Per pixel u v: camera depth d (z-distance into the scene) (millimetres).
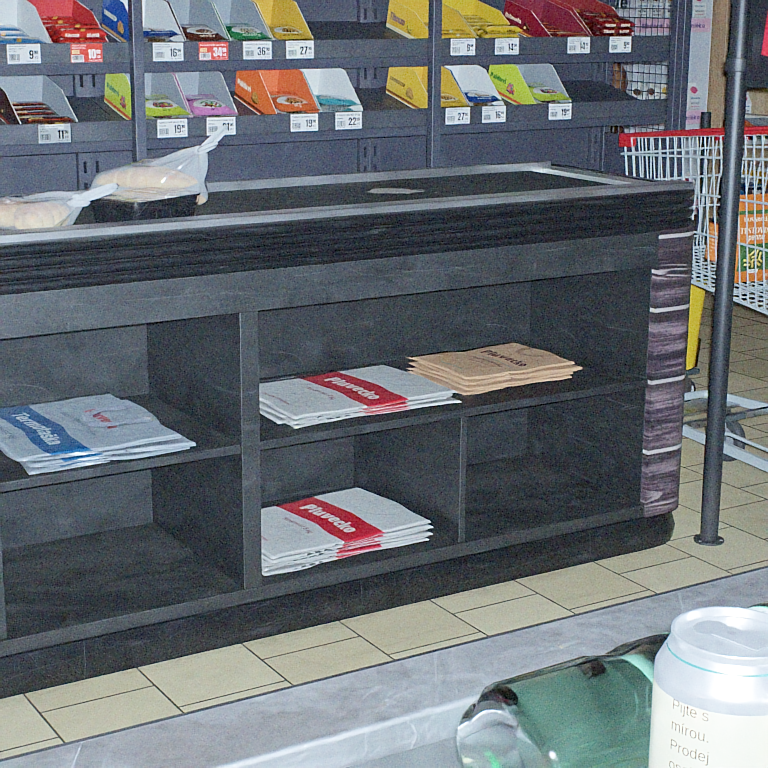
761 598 1069
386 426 3108
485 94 3874
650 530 3526
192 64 3404
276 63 3511
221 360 2964
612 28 3992
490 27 3795
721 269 3416
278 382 3312
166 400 3228
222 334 2945
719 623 662
